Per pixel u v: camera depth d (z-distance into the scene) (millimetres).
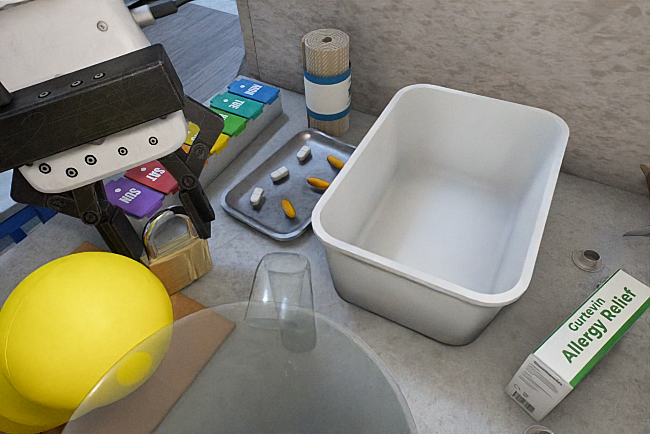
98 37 248
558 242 380
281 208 416
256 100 485
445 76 435
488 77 414
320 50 411
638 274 356
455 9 389
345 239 357
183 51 2462
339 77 431
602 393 297
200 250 351
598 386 300
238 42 2512
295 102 534
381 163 386
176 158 296
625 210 401
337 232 336
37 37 241
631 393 296
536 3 355
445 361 314
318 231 285
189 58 2409
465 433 282
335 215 323
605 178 422
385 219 402
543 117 360
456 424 286
